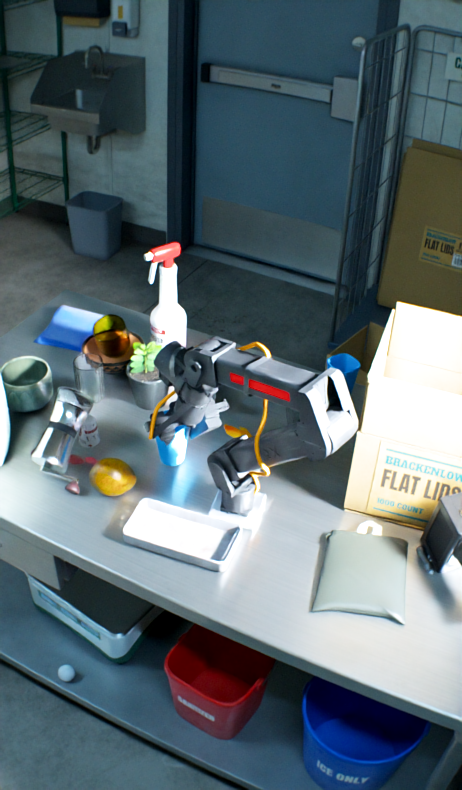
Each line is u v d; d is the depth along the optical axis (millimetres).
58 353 1889
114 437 1655
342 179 3658
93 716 2065
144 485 1545
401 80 3099
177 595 1334
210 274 4042
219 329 3636
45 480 1543
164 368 1399
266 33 3412
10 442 1627
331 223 3819
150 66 3677
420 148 3201
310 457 1225
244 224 4063
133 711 1820
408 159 3204
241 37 3480
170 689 1877
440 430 1323
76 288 3891
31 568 1521
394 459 1393
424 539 1415
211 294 3882
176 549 1379
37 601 2009
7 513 1465
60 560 1497
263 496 1515
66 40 3808
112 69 3691
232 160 3885
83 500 1505
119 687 1873
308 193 3788
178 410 1416
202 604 1320
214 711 1669
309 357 3485
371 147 3378
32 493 1512
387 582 1341
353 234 3794
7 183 4511
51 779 1894
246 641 1287
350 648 1255
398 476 1412
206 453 1627
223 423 1705
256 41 3458
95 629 1871
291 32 3354
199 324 3663
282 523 1479
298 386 1200
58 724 2034
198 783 1915
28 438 1640
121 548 1413
